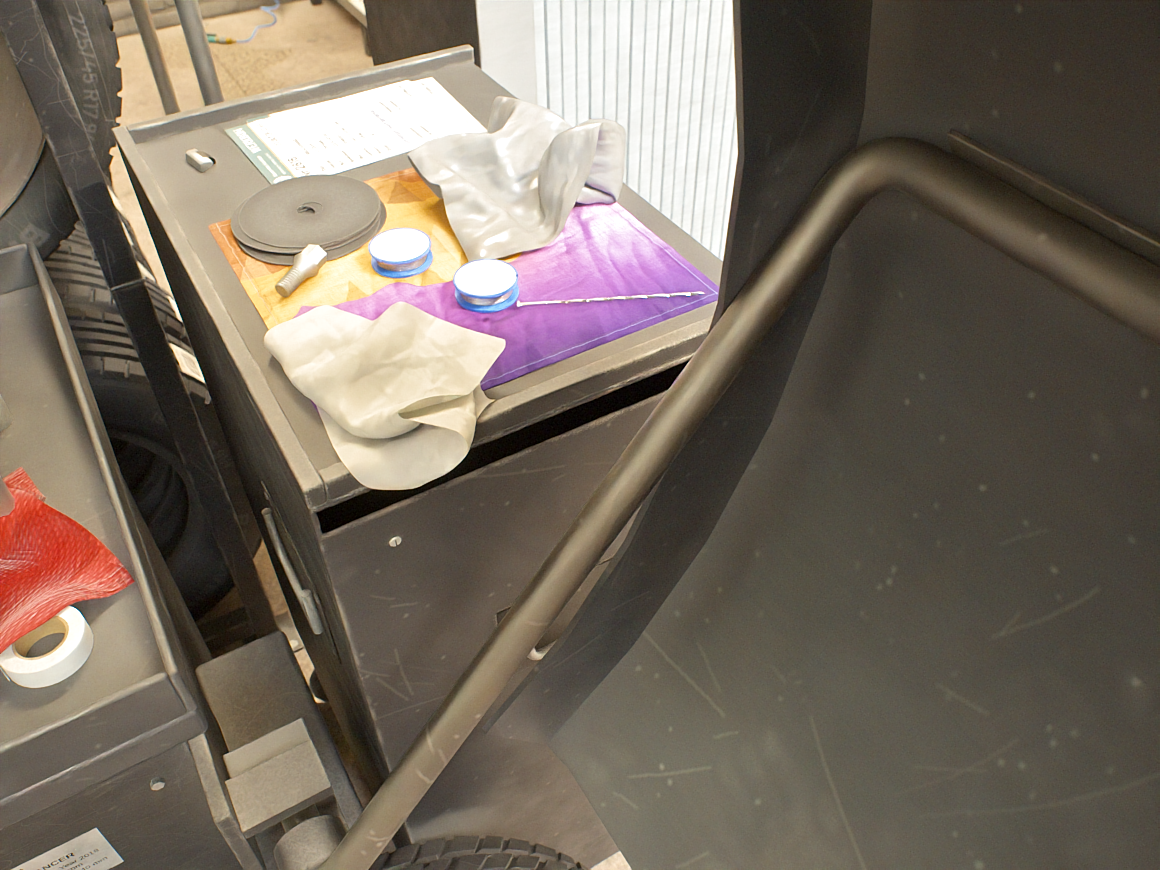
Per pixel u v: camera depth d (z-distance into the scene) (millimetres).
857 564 630
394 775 664
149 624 708
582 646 720
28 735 592
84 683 673
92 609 718
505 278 763
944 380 554
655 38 1321
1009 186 464
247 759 741
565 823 1144
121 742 636
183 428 1312
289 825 732
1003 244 456
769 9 448
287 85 3354
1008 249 455
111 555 744
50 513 727
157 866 772
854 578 632
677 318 752
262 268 805
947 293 533
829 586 649
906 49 487
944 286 534
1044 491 514
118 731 628
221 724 975
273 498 868
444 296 774
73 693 667
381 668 760
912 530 596
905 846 599
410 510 665
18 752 593
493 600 784
